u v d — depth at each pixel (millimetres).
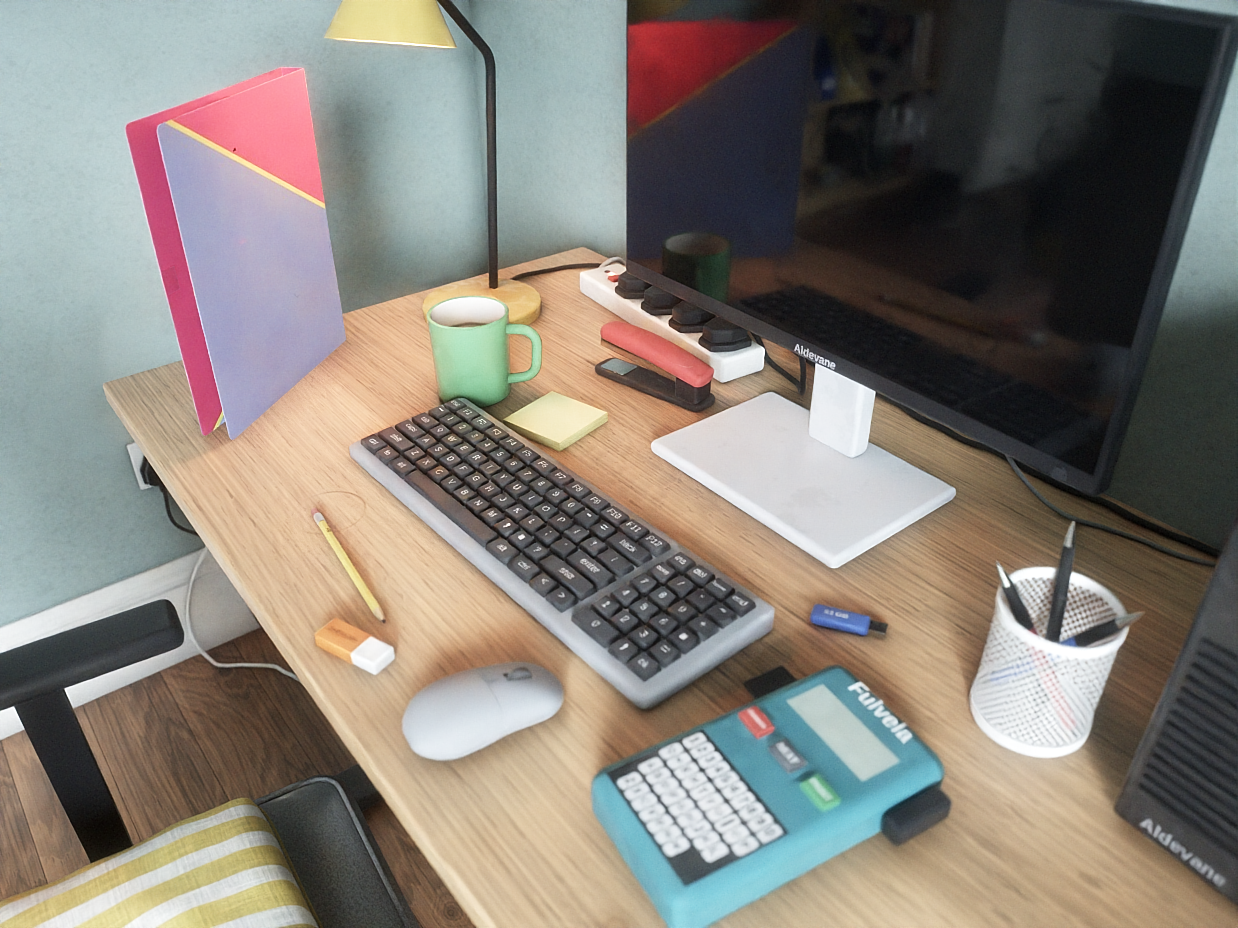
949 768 639
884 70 712
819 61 755
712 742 608
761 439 962
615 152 1429
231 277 948
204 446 979
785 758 593
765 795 575
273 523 869
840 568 816
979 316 720
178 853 796
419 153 1658
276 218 1007
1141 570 811
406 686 703
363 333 1199
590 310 1254
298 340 1081
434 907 1354
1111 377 653
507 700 647
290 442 985
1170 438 911
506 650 735
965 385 752
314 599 783
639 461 955
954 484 920
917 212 732
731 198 885
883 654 730
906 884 568
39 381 1426
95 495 1553
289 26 1436
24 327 1381
